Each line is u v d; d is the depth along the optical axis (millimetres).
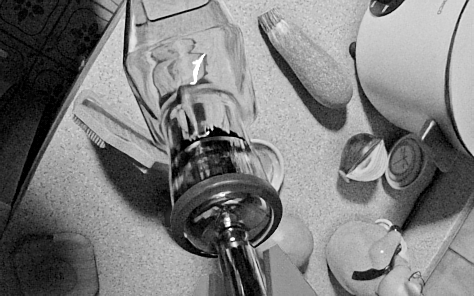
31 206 469
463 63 391
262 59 524
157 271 556
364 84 556
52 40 1231
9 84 837
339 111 588
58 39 1238
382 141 583
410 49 448
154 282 559
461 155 679
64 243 484
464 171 660
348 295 711
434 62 414
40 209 474
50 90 1273
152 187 519
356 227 621
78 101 389
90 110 389
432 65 418
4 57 1009
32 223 474
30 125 904
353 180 572
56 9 1208
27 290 481
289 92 551
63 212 486
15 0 1150
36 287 485
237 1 491
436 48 410
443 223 650
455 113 410
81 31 1258
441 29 406
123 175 501
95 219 503
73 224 495
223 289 99
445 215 654
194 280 582
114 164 493
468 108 409
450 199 660
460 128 419
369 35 519
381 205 674
